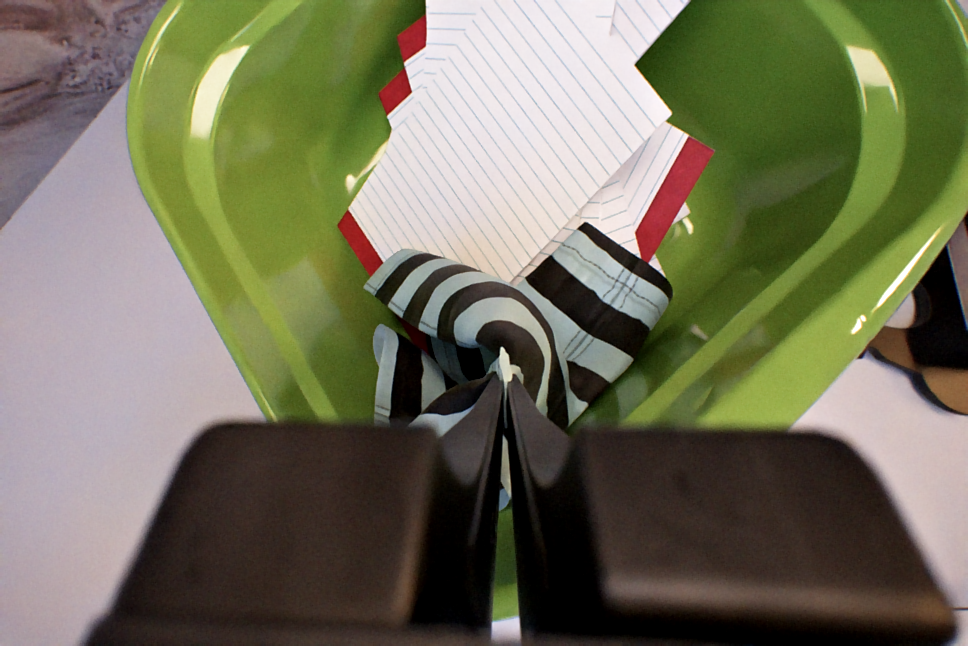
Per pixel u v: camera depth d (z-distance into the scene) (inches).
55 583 12.85
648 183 9.76
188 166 8.82
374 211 11.73
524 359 5.89
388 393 9.64
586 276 9.55
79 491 13.08
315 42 10.13
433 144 10.63
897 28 7.70
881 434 11.47
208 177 8.88
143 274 13.66
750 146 10.54
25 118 12.98
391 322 12.19
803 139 9.32
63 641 12.65
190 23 8.43
